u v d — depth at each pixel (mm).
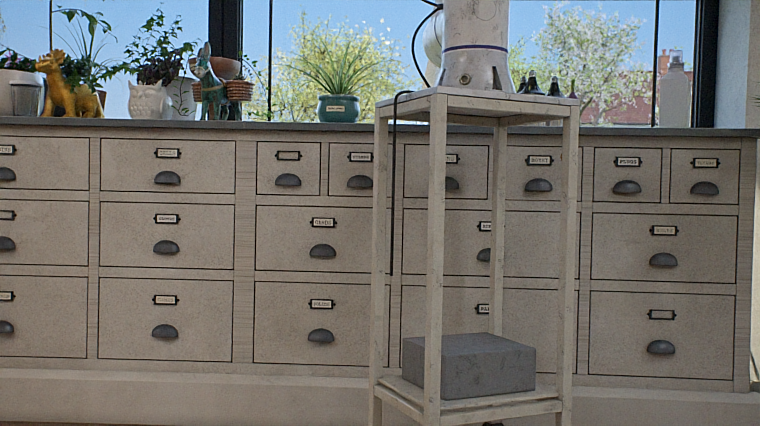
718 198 1998
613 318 2020
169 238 2076
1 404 2082
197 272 2074
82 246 2089
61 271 2093
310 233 2056
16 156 2092
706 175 1998
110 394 2066
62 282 2095
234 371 2075
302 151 2051
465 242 2035
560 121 2306
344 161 2046
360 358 2057
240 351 2073
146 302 2084
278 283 2064
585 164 2012
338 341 2059
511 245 2029
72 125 2067
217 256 2071
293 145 2052
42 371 2093
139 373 2081
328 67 27922
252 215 2062
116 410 2066
